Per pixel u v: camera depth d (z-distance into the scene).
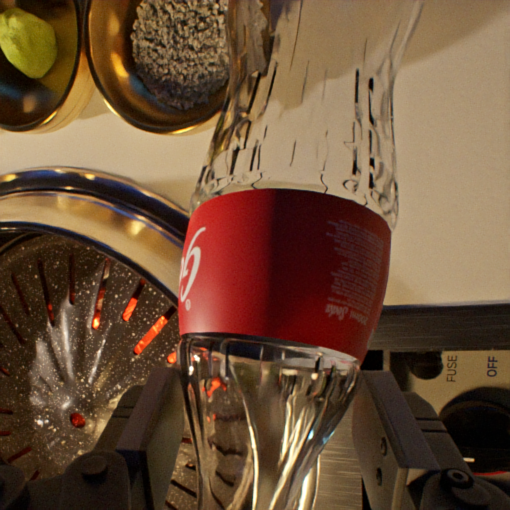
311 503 0.275
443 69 0.186
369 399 0.096
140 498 0.087
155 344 0.314
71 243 0.323
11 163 0.281
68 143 0.261
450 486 0.067
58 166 0.269
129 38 0.220
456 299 0.212
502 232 0.197
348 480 0.260
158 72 0.219
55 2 0.230
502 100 0.182
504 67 0.179
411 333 0.221
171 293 0.231
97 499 0.073
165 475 0.102
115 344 0.322
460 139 0.192
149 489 0.089
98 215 0.254
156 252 0.244
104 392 0.334
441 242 0.207
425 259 0.212
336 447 0.256
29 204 0.269
